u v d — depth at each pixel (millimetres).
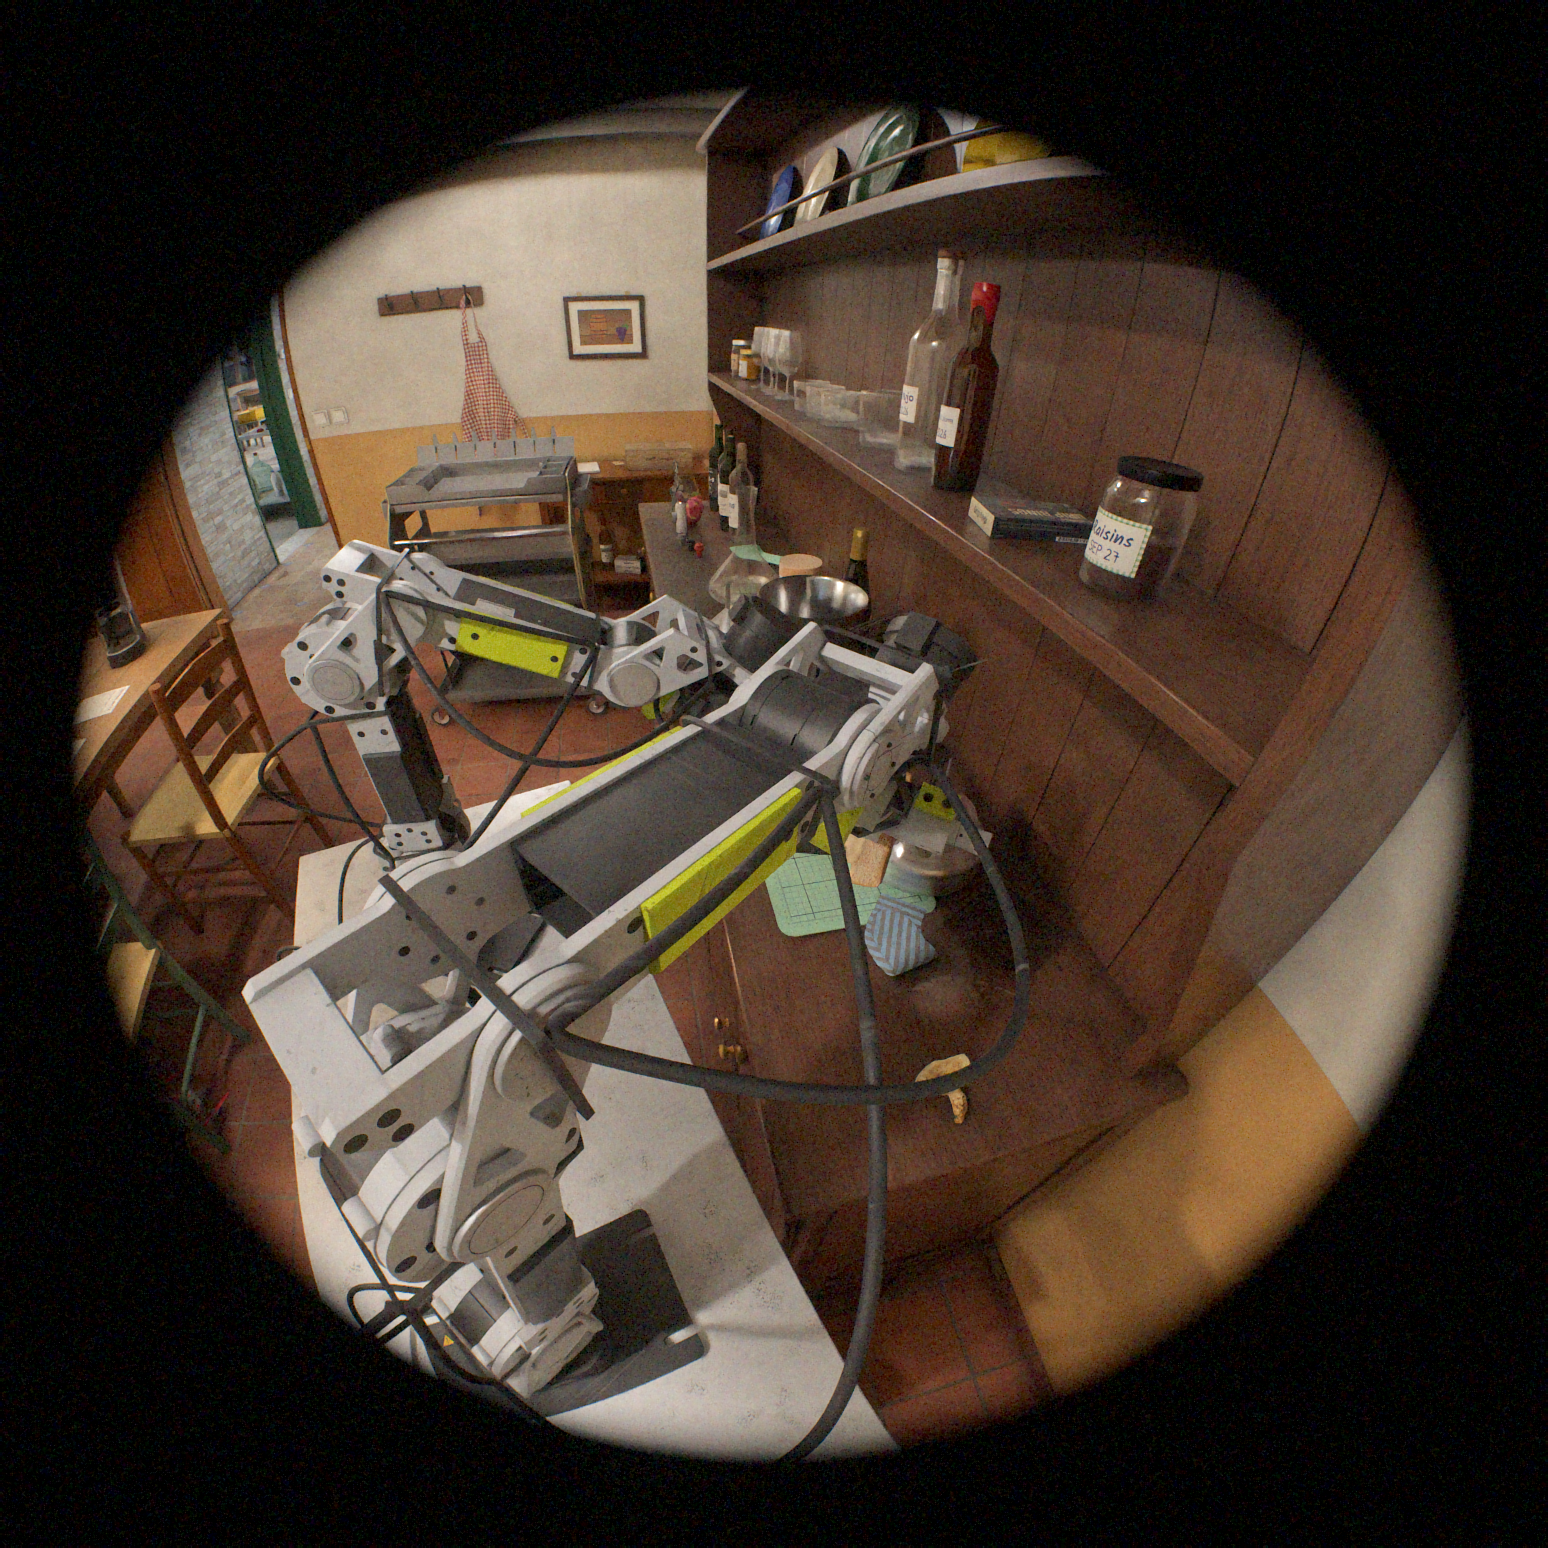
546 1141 196
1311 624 438
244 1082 1364
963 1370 1007
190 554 3008
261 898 1833
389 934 187
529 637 470
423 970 205
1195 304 469
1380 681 269
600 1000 164
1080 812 758
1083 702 729
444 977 662
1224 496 496
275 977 160
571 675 504
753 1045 656
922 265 912
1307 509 421
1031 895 833
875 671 328
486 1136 167
